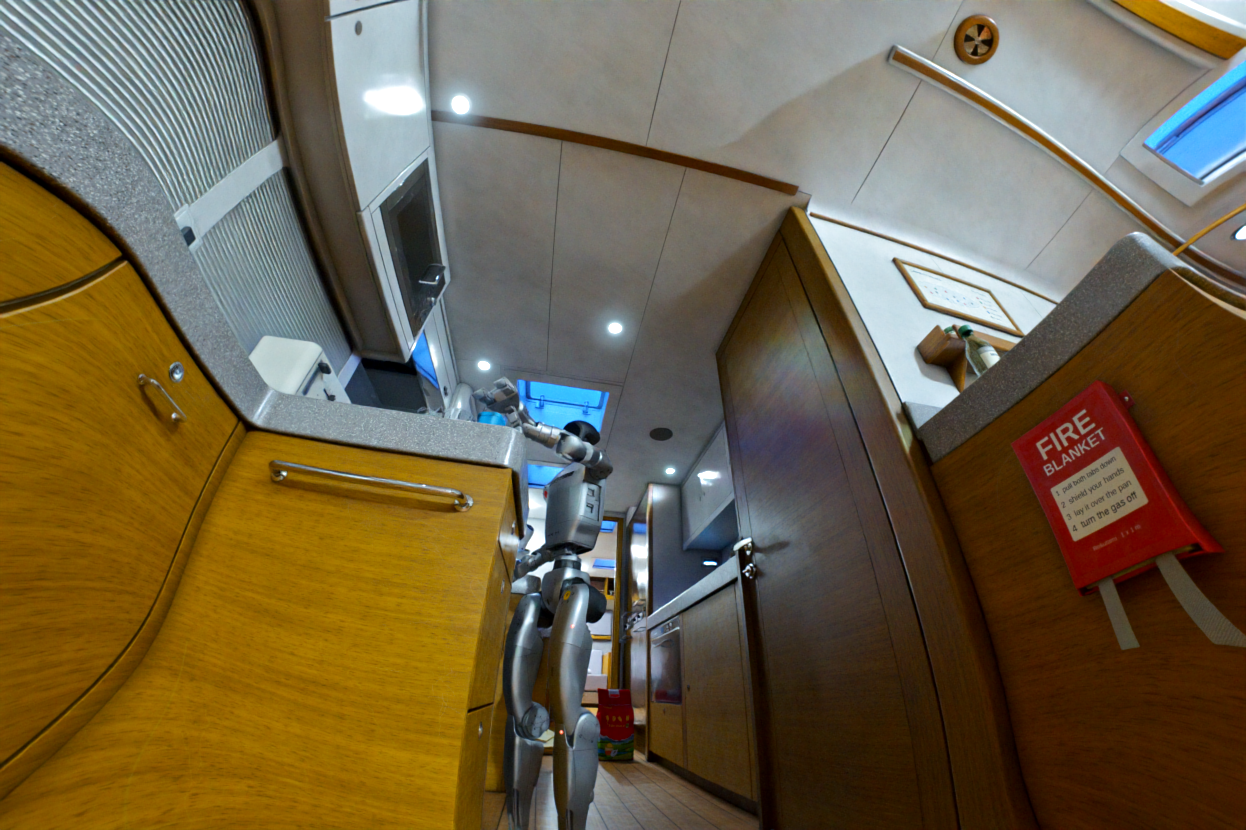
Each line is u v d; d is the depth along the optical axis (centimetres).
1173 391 38.8
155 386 45.1
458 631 63.9
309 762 44.6
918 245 166.7
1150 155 118.2
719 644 163.7
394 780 47.4
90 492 37.2
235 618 53.3
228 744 41.6
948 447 79.5
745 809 123.0
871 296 125.7
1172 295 39.2
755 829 101.3
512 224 166.4
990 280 169.7
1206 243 145.9
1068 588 49.8
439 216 159.3
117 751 38.6
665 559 317.2
